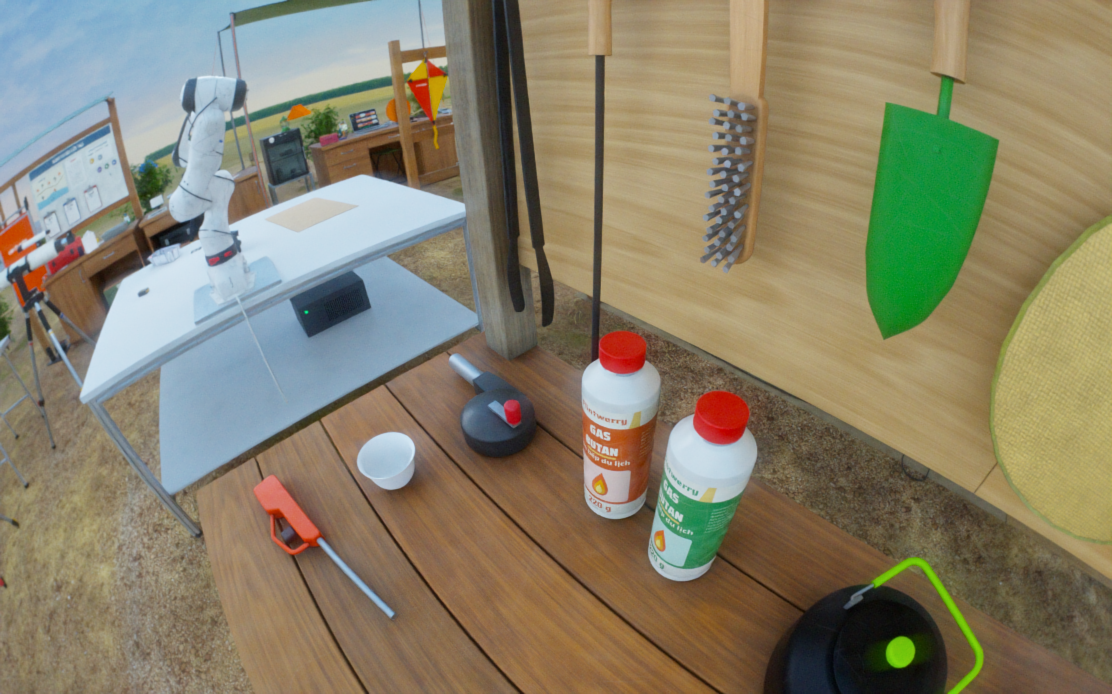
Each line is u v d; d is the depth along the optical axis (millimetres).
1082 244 125
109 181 2577
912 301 213
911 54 189
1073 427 154
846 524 1262
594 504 472
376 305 2136
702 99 328
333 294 1939
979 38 144
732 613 372
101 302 2681
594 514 483
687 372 1970
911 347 284
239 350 1878
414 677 329
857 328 317
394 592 404
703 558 376
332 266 1331
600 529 467
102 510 1244
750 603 377
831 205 292
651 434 409
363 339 1891
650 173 407
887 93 217
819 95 256
